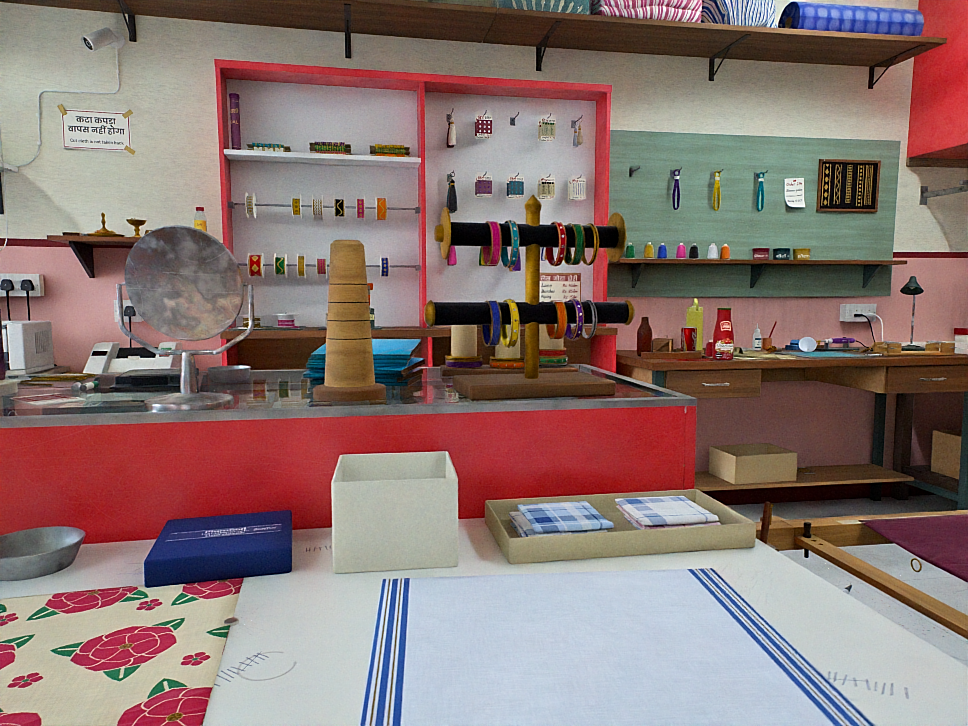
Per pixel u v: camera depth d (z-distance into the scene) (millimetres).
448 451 973
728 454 3308
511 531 903
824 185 3486
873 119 3532
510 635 637
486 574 774
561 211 3255
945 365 3058
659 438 1032
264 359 3075
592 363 3338
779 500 3637
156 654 605
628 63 3267
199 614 678
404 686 556
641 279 3361
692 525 868
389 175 3091
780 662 595
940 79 3385
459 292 3199
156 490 905
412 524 780
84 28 2834
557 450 1004
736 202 3416
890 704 539
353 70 2878
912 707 536
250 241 3007
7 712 527
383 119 3064
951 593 2570
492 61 3148
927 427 3762
